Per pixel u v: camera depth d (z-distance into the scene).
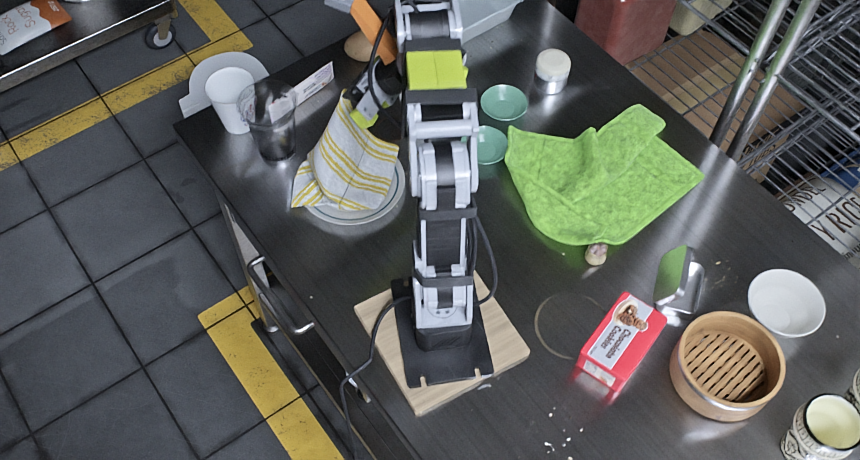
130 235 2.300
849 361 1.250
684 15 1.830
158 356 2.108
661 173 1.429
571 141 1.463
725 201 1.404
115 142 2.473
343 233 1.363
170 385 2.067
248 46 2.686
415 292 1.132
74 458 1.965
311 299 1.298
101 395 2.051
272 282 1.975
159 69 2.630
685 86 2.000
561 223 1.361
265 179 1.419
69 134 2.488
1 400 2.040
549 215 1.360
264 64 2.645
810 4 1.199
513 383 1.227
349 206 1.365
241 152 1.450
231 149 1.453
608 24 1.700
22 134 2.486
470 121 0.944
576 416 1.201
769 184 2.413
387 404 1.208
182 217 2.333
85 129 2.498
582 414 1.203
